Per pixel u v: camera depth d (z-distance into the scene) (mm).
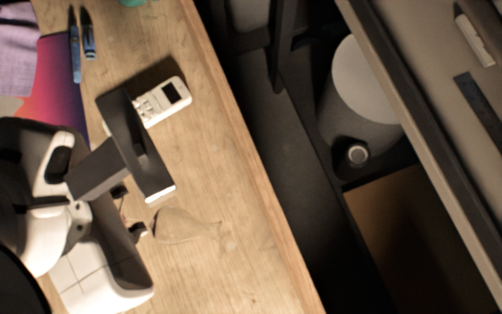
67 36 748
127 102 316
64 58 736
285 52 1304
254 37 1412
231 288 631
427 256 1185
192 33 681
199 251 646
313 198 1481
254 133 1548
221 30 1243
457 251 1189
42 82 723
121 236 413
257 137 1544
